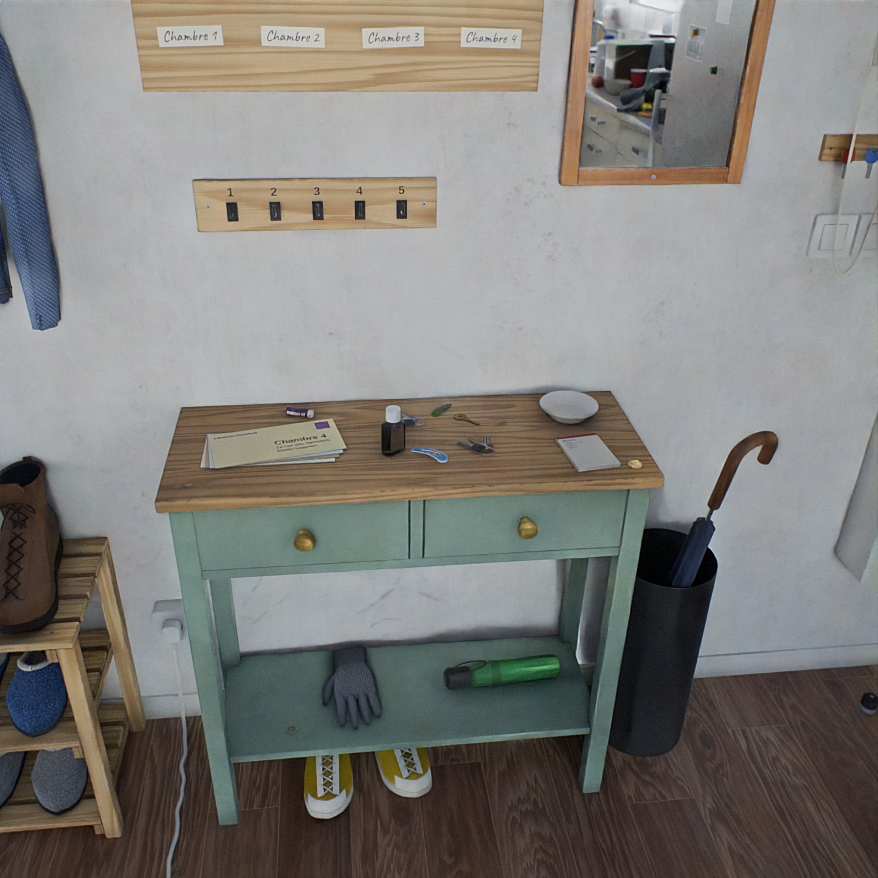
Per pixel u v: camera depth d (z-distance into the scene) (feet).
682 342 5.534
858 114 4.797
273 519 4.647
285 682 6.104
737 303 5.441
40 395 5.215
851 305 5.540
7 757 5.789
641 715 6.149
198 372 5.257
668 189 5.026
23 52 4.304
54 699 5.326
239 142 4.630
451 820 5.885
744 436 5.951
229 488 4.572
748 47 4.651
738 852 5.716
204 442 4.974
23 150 4.289
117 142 4.560
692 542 5.309
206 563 4.740
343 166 4.753
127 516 5.705
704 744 6.474
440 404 5.422
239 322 5.129
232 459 4.782
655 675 5.947
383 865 5.594
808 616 6.883
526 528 4.742
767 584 6.661
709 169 4.928
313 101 4.570
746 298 5.431
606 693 5.608
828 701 6.859
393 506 4.694
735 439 5.955
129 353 5.147
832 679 7.063
